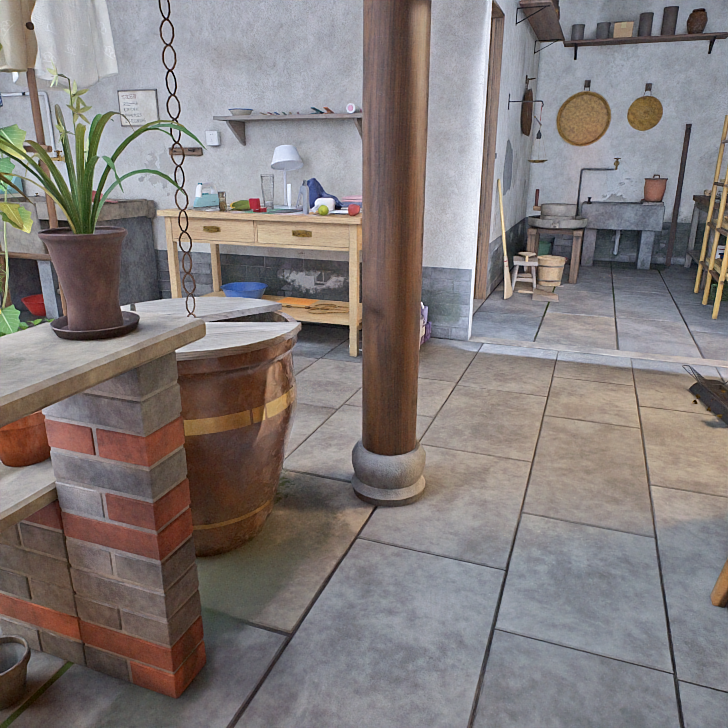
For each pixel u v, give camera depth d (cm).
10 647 131.3
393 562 172.3
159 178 425.5
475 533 185.8
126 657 130.2
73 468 117.9
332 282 403.3
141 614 124.1
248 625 148.8
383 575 166.9
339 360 346.0
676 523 191.5
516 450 239.2
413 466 197.3
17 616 139.2
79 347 99.8
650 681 133.3
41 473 125.5
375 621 150.2
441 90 345.0
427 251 375.3
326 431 255.2
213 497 161.3
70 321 105.7
